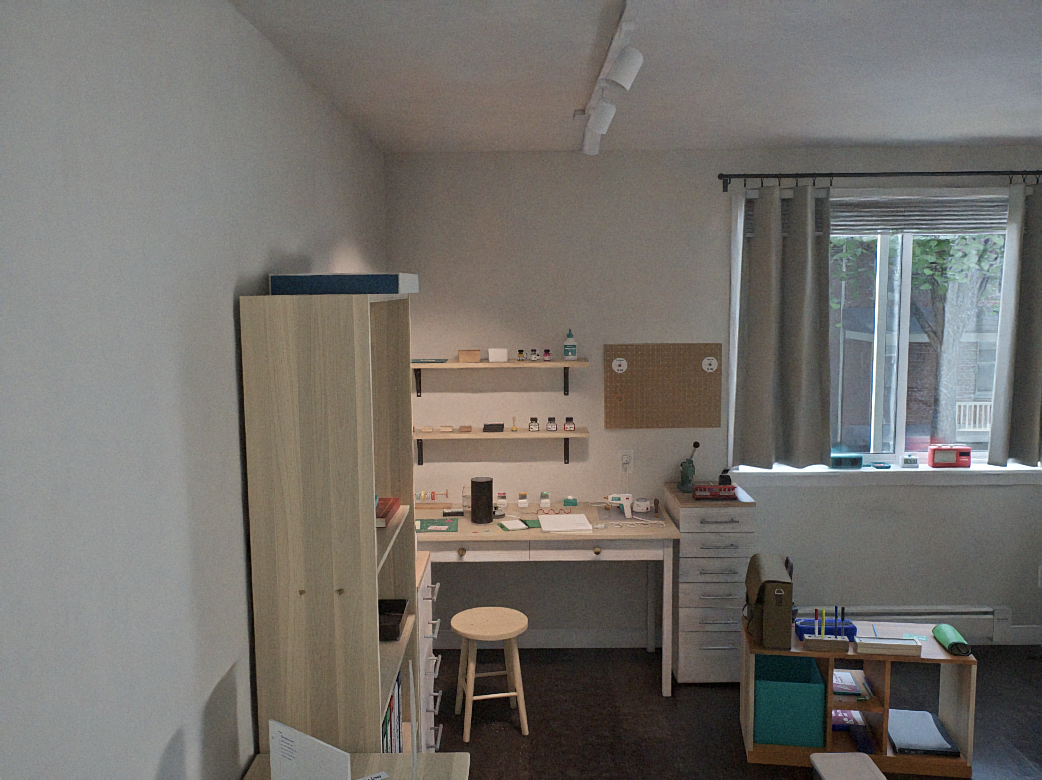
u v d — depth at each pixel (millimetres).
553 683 4150
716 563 4047
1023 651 4450
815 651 3368
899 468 4458
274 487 2057
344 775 1560
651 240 4332
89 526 1338
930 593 4519
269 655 2102
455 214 4325
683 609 4072
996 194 4216
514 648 3651
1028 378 4285
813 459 4378
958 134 3937
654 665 4333
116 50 1444
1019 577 4506
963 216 4248
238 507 2041
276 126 2393
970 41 2408
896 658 3315
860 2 2062
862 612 4527
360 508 2061
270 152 2332
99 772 1362
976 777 3326
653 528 3971
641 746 3576
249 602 2116
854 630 3441
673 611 4213
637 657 4428
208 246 1861
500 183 4307
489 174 4303
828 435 4319
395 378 2773
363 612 2088
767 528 4487
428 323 4385
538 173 4301
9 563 1129
